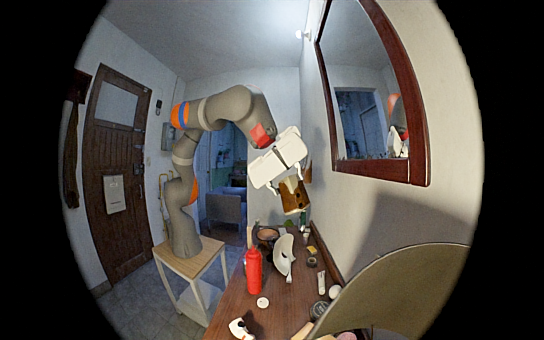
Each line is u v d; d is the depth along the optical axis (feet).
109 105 1.515
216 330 0.569
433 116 0.256
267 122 1.175
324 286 1.095
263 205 5.339
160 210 4.133
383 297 0.200
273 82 5.339
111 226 1.531
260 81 5.387
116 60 1.213
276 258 1.609
